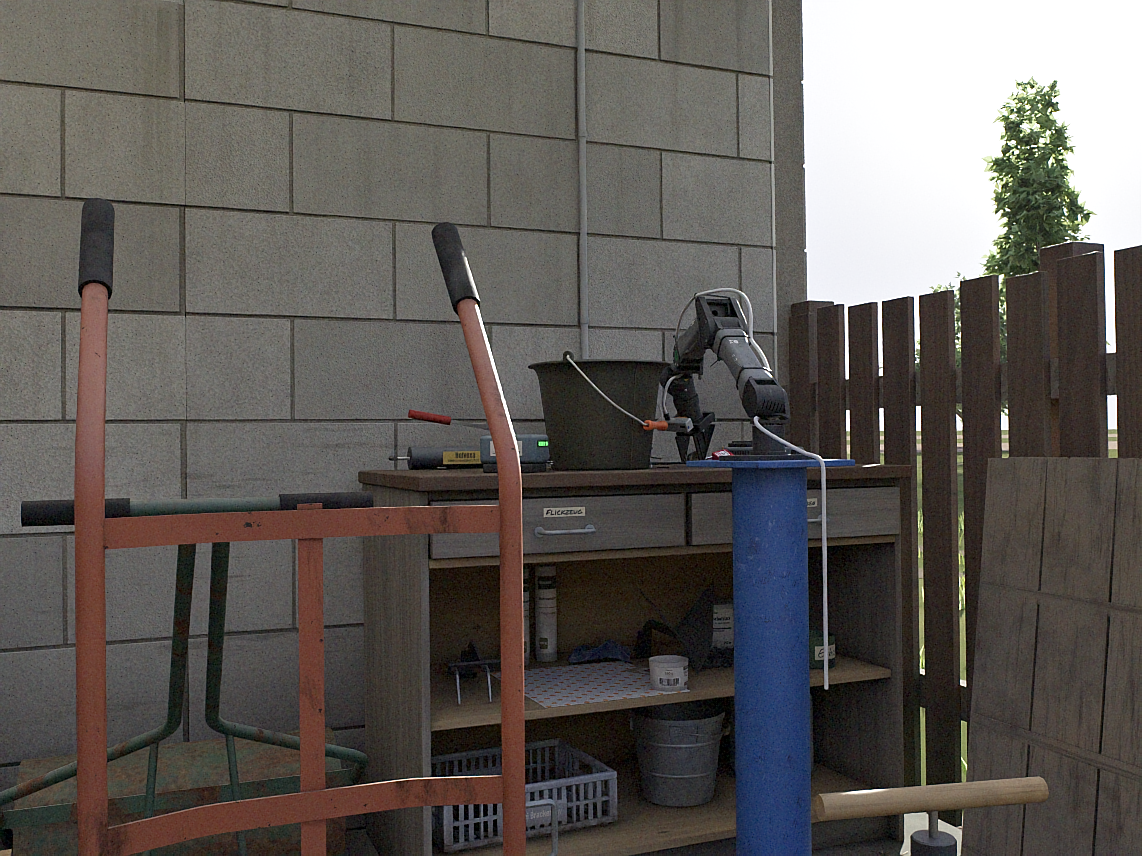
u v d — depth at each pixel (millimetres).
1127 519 1729
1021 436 2185
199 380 2447
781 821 1930
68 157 2346
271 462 2503
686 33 2950
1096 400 2011
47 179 2330
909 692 2510
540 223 2776
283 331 2521
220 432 2460
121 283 2384
